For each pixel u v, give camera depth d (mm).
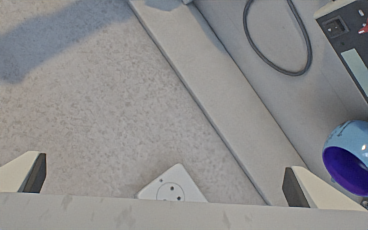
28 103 800
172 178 808
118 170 824
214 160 880
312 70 755
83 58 843
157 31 873
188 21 896
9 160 774
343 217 96
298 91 811
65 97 821
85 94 832
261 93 899
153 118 861
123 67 862
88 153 814
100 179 812
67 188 793
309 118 828
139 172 834
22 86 802
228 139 874
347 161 771
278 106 879
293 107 846
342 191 870
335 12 585
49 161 792
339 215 97
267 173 884
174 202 96
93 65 846
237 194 881
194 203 97
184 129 874
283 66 805
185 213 93
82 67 840
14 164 144
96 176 811
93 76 842
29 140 789
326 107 777
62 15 847
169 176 807
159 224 90
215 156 883
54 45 832
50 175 788
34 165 147
